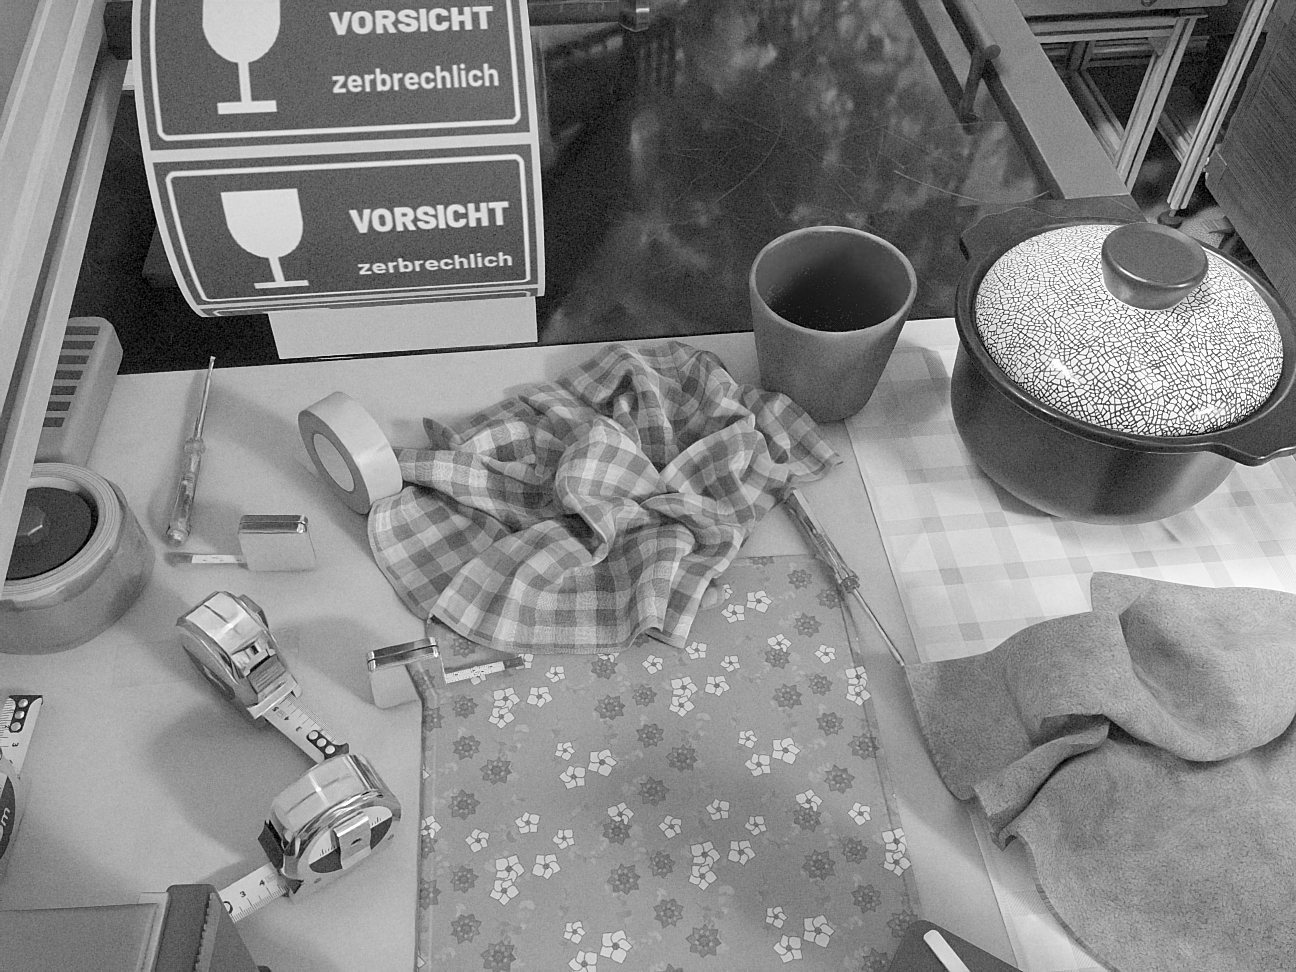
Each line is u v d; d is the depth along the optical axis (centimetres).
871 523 82.3
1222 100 244.9
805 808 69.1
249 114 34.0
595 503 77.9
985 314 77.9
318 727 70.8
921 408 89.1
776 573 79.4
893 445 86.7
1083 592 79.0
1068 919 64.7
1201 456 74.1
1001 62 118.5
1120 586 78.8
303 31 34.3
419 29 34.6
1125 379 72.7
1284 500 84.3
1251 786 68.8
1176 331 73.9
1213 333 74.1
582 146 110.6
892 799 69.6
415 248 36.4
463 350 92.1
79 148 33.7
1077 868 66.8
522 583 76.3
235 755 70.6
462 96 34.5
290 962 63.4
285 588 78.0
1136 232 75.9
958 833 68.6
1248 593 78.1
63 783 69.3
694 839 67.8
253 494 82.7
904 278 84.1
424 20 34.7
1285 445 71.7
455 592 75.9
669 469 82.3
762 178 108.2
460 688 73.5
